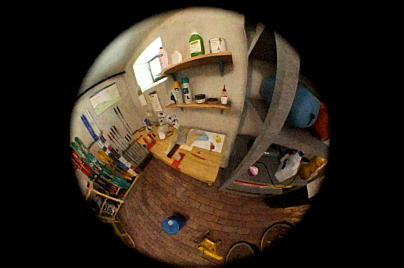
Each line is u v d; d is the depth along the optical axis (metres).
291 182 0.186
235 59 0.259
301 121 0.063
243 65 0.267
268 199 0.541
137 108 1.177
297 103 0.058
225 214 0.668
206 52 0.281
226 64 0.309
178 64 0.279
